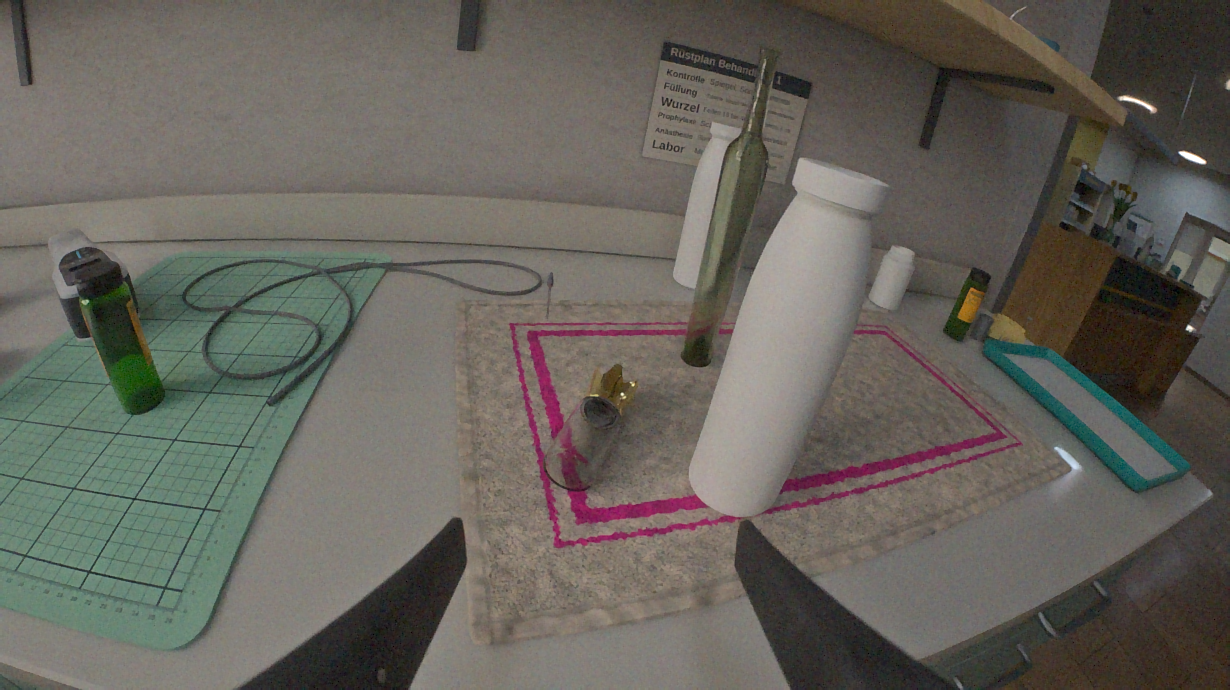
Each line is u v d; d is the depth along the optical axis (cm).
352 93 46.6
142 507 18.0
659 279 55.4
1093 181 444.6
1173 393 321.3
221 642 14.4
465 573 20.2
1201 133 286.1
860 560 24.0
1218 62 162.0
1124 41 224.7
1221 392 364.0
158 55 37.4
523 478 26.0
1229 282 352.5
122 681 11.3
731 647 19.2
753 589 10.9
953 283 72.0
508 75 49.3
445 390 32.1
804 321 19.2
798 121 57.0
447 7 43.7
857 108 57.1
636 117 54.5
